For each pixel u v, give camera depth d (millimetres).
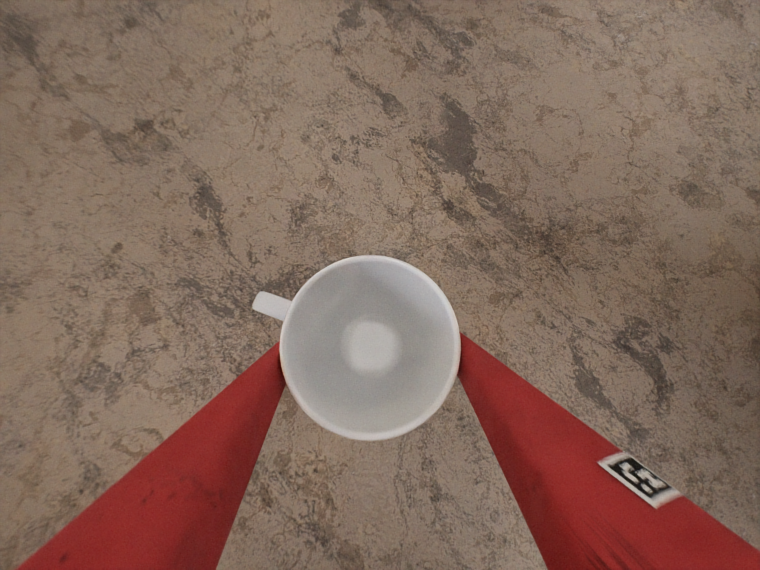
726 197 259
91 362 217
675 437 217
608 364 227
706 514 67
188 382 216
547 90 278
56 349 218
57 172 247
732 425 220
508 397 104
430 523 201
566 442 85
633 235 250
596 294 238
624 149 267
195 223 241
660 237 250
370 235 243
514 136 267
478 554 198
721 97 281
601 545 62
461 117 269
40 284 228
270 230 242
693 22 300
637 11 301
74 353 218
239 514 199
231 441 92
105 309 225
